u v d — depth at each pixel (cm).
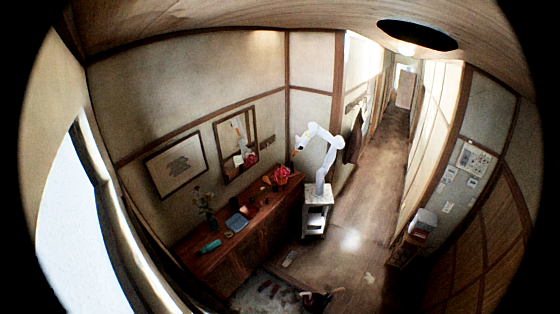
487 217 83.9
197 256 124.8
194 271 115.4
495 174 85.1
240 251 152.4
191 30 90.1
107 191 40.2
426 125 242.2
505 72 30.6
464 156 107.3
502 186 71.4
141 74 78.2
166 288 24.1
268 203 179.0
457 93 102.0
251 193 190.3
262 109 178.5
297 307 171.5
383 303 146.1
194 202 127.9
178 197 127.8
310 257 214.6
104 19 19.0
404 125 551.2
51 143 6.7
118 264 21.1
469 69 79.5
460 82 93.8
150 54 77.6
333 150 174.8
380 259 199.1
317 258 212.7
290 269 201.4
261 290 187.1
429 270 159.9
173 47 87.8
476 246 83.9
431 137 190.5
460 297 63.0
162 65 87.2
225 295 154.6
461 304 55.2
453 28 28.8
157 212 113.6
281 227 209.8
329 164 182.2
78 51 19.5
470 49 39.7
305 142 159.6
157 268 31.4
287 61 181.8
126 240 28.4
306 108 200.7
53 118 7.8
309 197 206.1
